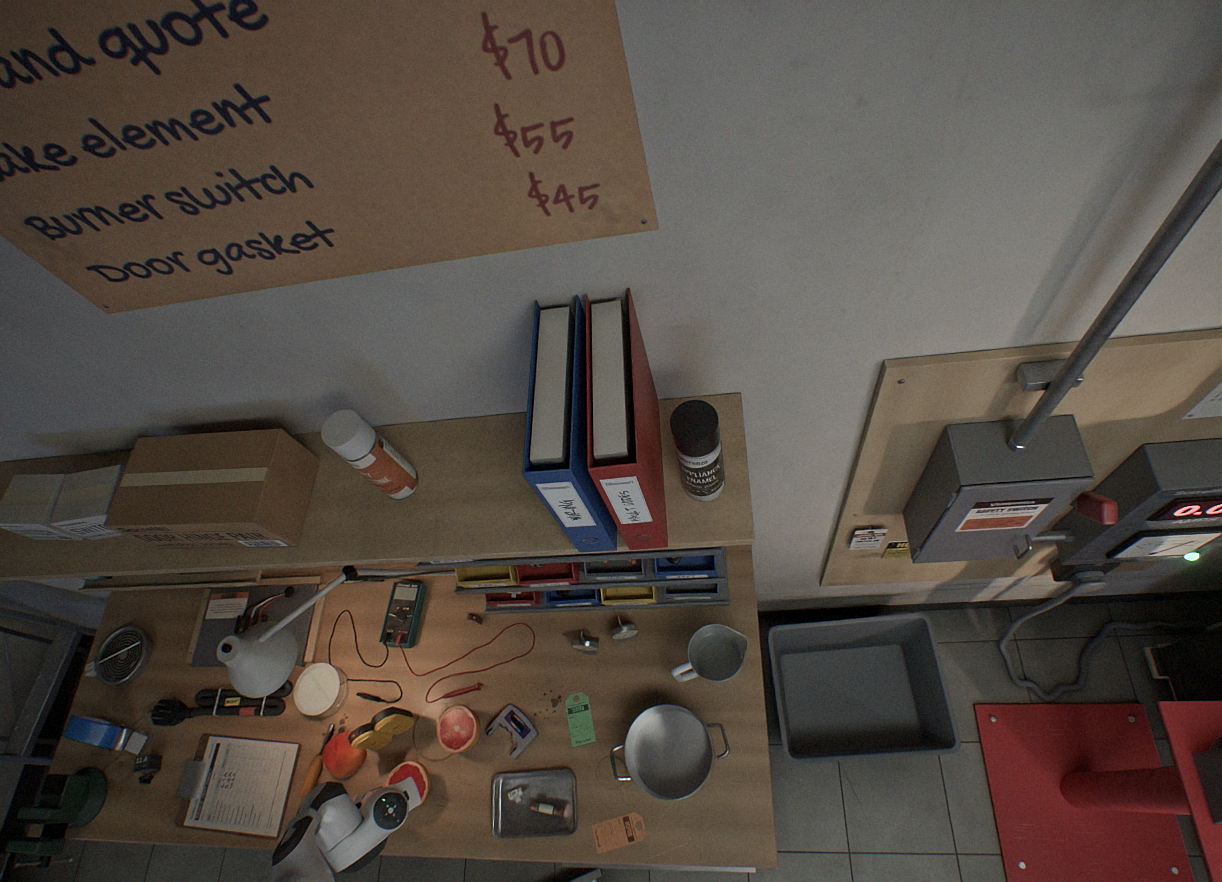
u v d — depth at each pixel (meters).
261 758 1.757
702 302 0.925
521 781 1.608
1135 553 1.465
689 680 1.642
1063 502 1.168
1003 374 1.036
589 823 1.541
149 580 1.864
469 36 0.593
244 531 1.100
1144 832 2.012
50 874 2.631
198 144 0.696
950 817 2.141
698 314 0.948
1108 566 1.703
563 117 0.666
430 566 1.330
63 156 0.709
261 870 2.484
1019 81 0.627
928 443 1.244
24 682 2.795
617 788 1.563
